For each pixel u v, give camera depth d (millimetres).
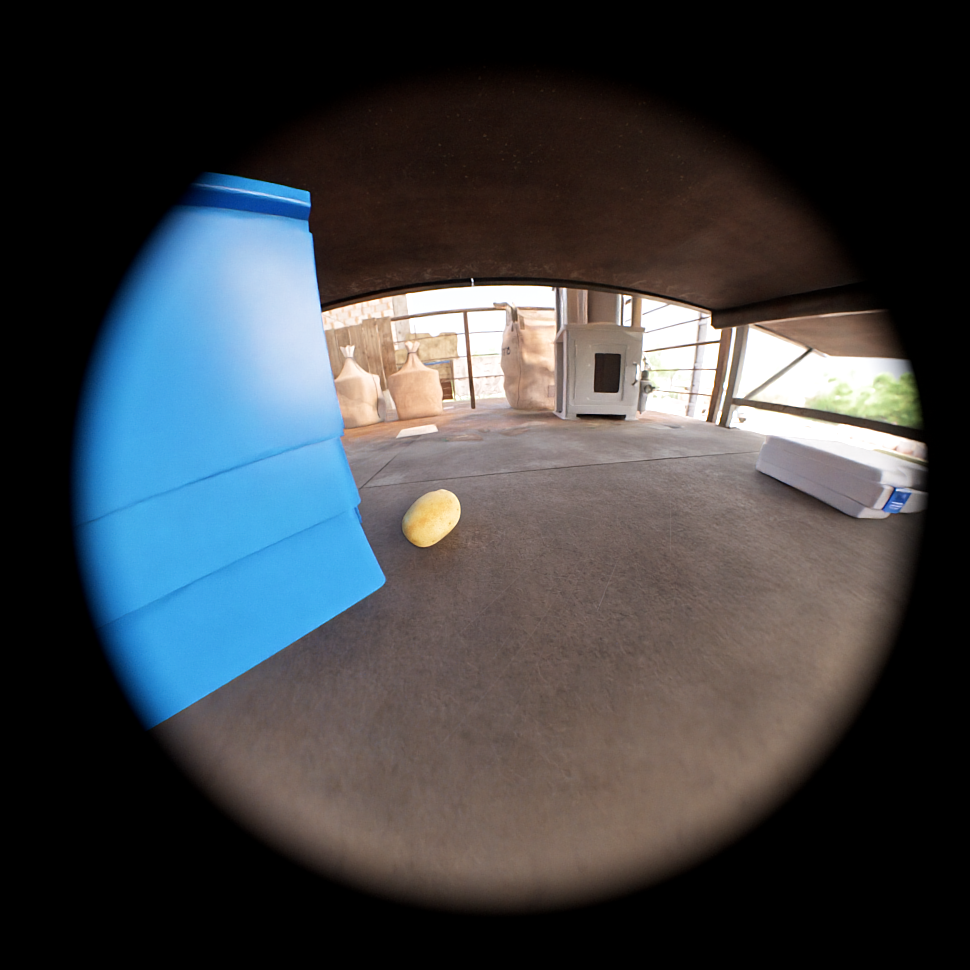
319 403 85
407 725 94
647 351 1494
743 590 145
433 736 90
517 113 122
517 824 53
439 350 4612
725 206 198
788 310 386
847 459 189
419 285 608
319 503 98
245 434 65
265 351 62
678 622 137
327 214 231
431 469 516
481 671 126
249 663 106
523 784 69
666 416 1246
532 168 205
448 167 197
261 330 58
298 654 126
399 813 55
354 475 523
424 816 55
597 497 337
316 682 110
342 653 132
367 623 159
